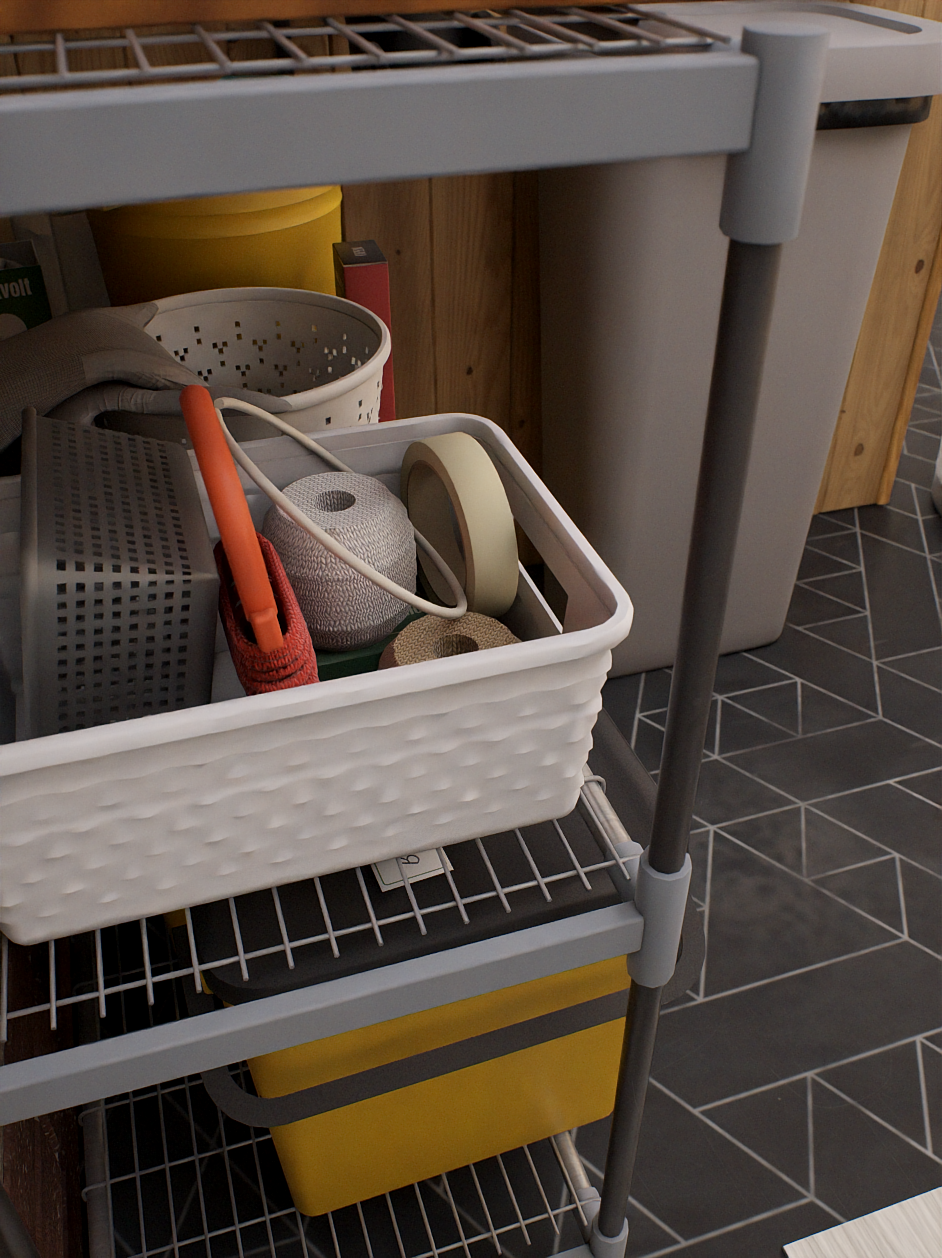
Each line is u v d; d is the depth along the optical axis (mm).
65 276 1125
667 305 1035
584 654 471
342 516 572
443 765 501
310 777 477
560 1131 785
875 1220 814
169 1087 905
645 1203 829
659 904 506
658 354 1065
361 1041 624
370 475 640
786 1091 903
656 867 498
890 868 1095
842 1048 934
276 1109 599
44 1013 835
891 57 923
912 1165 852
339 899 605
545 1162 855
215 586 463
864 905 1057
